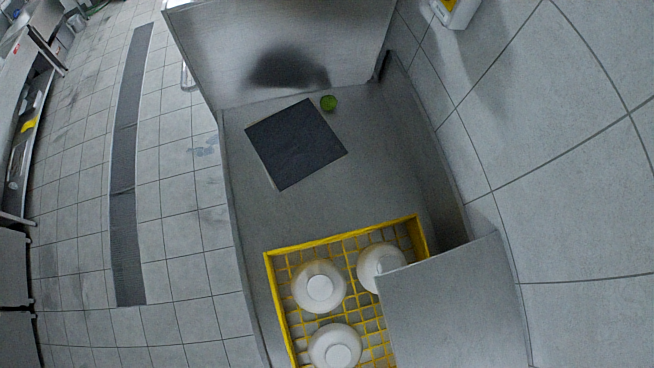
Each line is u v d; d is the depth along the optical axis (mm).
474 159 632
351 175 942
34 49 1471
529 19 338
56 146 1789
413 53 782
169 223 1672
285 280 815
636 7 132
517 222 510
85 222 1606
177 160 1822
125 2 2501
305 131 982
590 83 264
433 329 497
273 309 783
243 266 800
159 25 2311
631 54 173
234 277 1597
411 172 960
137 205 1691
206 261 1614
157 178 1768
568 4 246
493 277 538
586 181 314
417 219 802
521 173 477
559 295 387
